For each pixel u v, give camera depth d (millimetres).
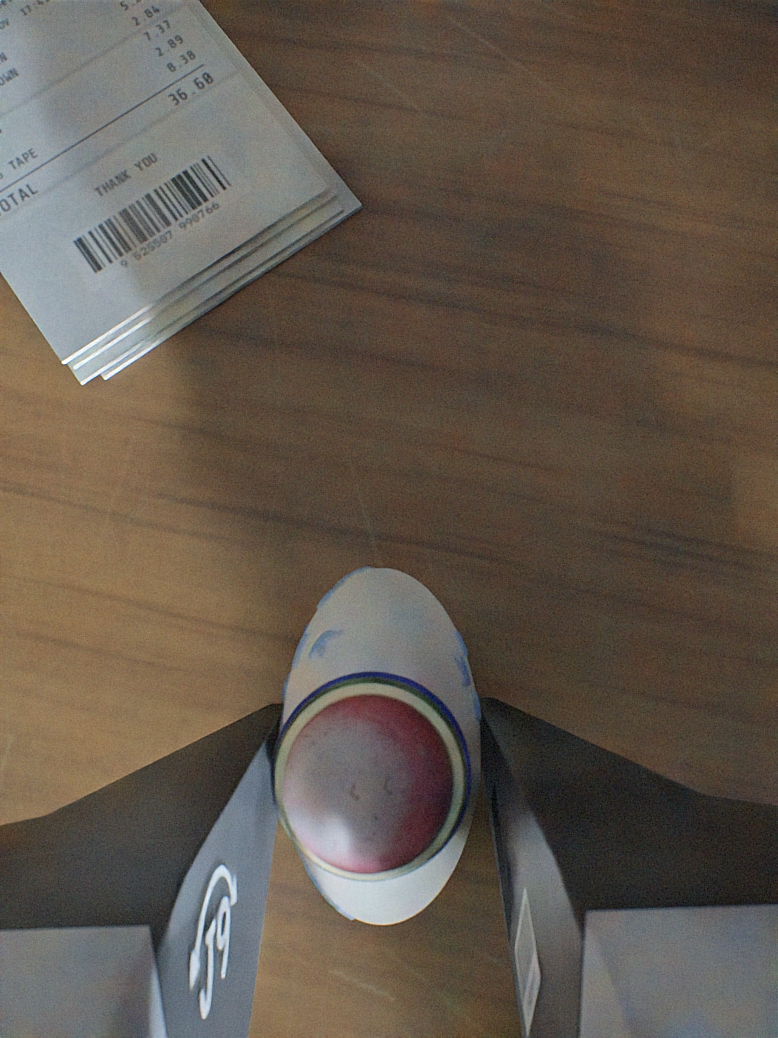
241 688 130
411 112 149
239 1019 74
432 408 138
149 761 128
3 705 130
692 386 138
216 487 136
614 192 145
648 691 129
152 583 133
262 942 122
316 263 143
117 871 58
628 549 133
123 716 129
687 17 152
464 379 139
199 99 145
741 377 138
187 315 140
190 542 134
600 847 60
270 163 142
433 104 149
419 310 142
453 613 131
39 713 129
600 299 141
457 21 153
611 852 59
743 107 148
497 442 137
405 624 90
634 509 134
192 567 133
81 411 139
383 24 153
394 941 122
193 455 137
